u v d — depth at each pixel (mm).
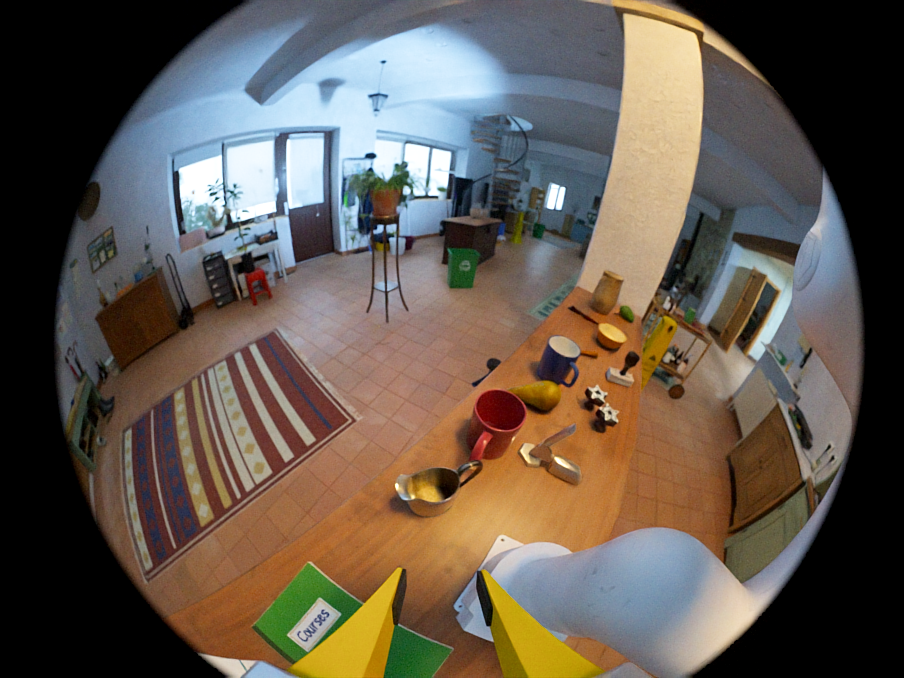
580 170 6227
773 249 1187
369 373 1794
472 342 2274
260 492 892
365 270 3449
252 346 1805
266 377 1561
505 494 323
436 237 5593
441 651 120
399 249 4132
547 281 3975
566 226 8954
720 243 3233
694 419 1660
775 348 1133
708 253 3963
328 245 3935
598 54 803
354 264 3635
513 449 390
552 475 352
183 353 1497
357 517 265
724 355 2984
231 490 820
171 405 1025
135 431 631
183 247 1604
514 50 1160
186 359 1453
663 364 1897
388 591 58
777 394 916
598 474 351
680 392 1811
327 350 1932
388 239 4258
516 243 6147
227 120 1112
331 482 1081
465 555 243
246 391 1406
